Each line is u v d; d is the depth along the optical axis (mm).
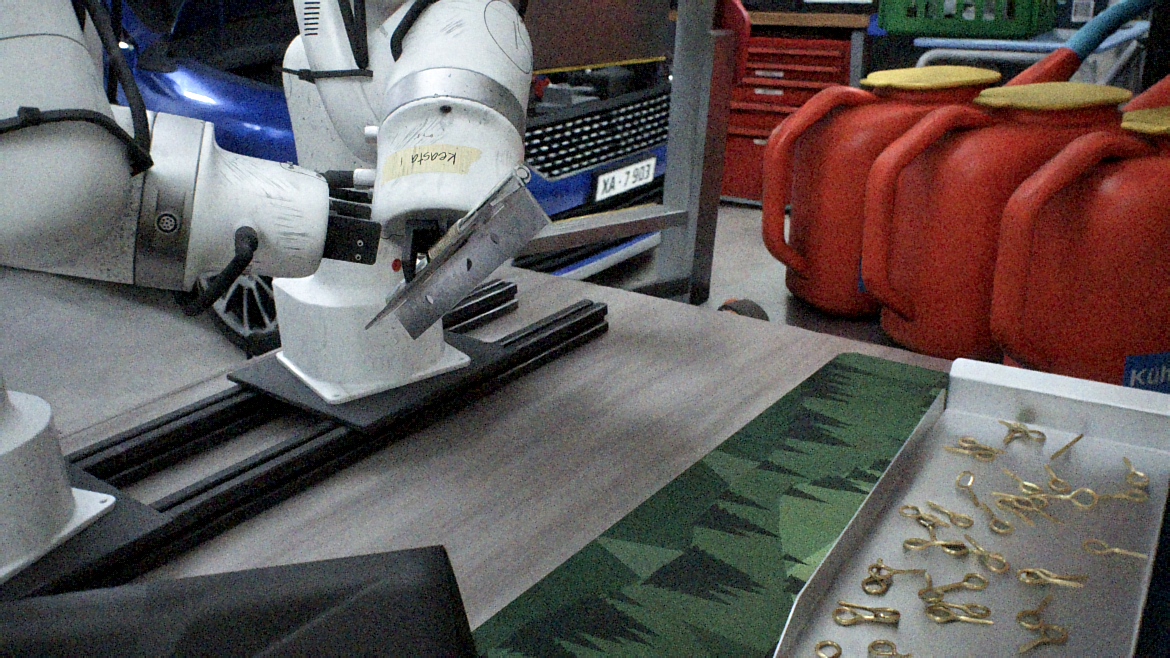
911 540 680
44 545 644
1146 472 753
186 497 721
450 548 702
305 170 481
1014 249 957
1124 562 652
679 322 1072
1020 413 826
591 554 686
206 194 440
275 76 3636
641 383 937
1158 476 747
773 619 616
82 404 3037
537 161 3235
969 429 824
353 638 297
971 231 1094
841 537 651
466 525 728
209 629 292
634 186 3305
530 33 1223
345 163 807
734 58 1264
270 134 2849
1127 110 1198
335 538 719
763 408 881
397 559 299
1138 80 2129
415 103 524
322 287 854
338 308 828
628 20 1277
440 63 535
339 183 540
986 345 1136
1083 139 957
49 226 383
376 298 840
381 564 299
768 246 1299
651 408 889
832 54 4201
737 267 3975
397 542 711
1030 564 654
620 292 1164
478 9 557
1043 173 952
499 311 1100
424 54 541
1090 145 947
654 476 782
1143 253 934
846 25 4119
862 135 1226
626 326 1067
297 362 886
